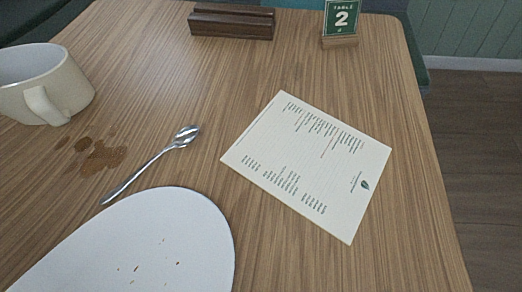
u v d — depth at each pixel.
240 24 0.597
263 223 0.384
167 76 0.542
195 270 0.341
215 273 0.336
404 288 0.348
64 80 0.438
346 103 0.526
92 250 0.354
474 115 1.441
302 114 0.500
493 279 0.992
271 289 0.338
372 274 0.354
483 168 1.250
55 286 0.341
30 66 0.469
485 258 1.025
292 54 0.604
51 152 0.435
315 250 0.367
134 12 0.662
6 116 0.474
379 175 0.436
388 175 0.441
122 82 0.525
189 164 0.431
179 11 0.675
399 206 0.411
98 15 0.646
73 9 1.090
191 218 0.374
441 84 1.567
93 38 0.596
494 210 1.133
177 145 0.445
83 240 0.356
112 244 0.357
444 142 1.325
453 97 1.510
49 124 0.423
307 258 0.360
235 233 0.374
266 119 0.489
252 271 0.348
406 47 0.644
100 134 0.454
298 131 0.477
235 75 0.554
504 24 1.441
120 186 0.400
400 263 0.364
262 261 0.355
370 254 0.368
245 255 0.358
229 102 0.511
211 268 0.341
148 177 0.414
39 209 0.391
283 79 0.555
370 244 0.376
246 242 0.368
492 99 1.519
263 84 0.544
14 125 0.464
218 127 0.476
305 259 0.360
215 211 0.374
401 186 0.431
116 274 0.341
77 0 1.129
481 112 1.456
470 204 1.142
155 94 0.512
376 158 0.455
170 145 0.437
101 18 0.640
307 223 0.388
